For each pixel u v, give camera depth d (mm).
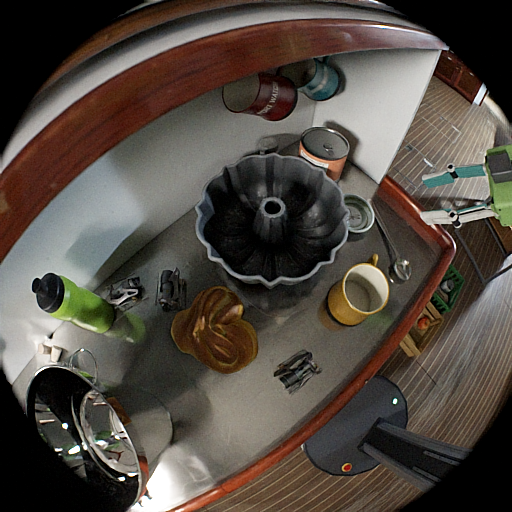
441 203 1652
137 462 174
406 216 532
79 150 67
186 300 460
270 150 506
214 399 391
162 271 482
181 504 276
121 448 322
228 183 487
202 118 369
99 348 417
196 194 513
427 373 1181
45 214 261
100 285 469
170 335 434
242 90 363
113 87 59
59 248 322
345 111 487
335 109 505
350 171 579
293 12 107
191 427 368
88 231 357
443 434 998
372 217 502
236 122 430
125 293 430
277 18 95
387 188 545
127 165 333
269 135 528
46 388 224
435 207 1633
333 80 374
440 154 1896
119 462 278
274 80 315
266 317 449
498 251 1492
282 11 108
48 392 228
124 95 65
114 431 347
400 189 520
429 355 1223
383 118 421
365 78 378
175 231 516
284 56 97
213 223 487
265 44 84
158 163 378
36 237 268
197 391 396
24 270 275
